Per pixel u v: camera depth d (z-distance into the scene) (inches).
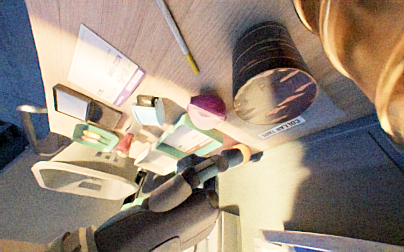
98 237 4.08
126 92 12.36
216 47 8.78
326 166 12.06
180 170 6.10
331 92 10.26
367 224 9.61
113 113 14.73
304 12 3.75
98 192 37.10
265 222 13.75
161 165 23.54
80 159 23.89
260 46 6.27
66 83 12.57
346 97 10.46
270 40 6.31
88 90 12.74
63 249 3.79
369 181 10.20
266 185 15.13
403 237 8.77
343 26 2.18
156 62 10.00
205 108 9.67
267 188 14.91
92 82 12.00
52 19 8.97
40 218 38.46
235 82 6.44
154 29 8.47
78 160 23.69
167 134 14.62
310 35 7.89
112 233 4.07
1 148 96.66
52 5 8.46
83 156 24.32
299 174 13.23
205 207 4.62
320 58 8.68
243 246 14.45
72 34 9.41
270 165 15.74
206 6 7.40
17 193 38.32
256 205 15.06
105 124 16.43
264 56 5.73
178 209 4.43
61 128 18.36
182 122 12.67
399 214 9.07
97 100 13.66
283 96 5.91
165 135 15.11
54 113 16.09
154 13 7.90
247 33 7.63
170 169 22.40
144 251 3.98
